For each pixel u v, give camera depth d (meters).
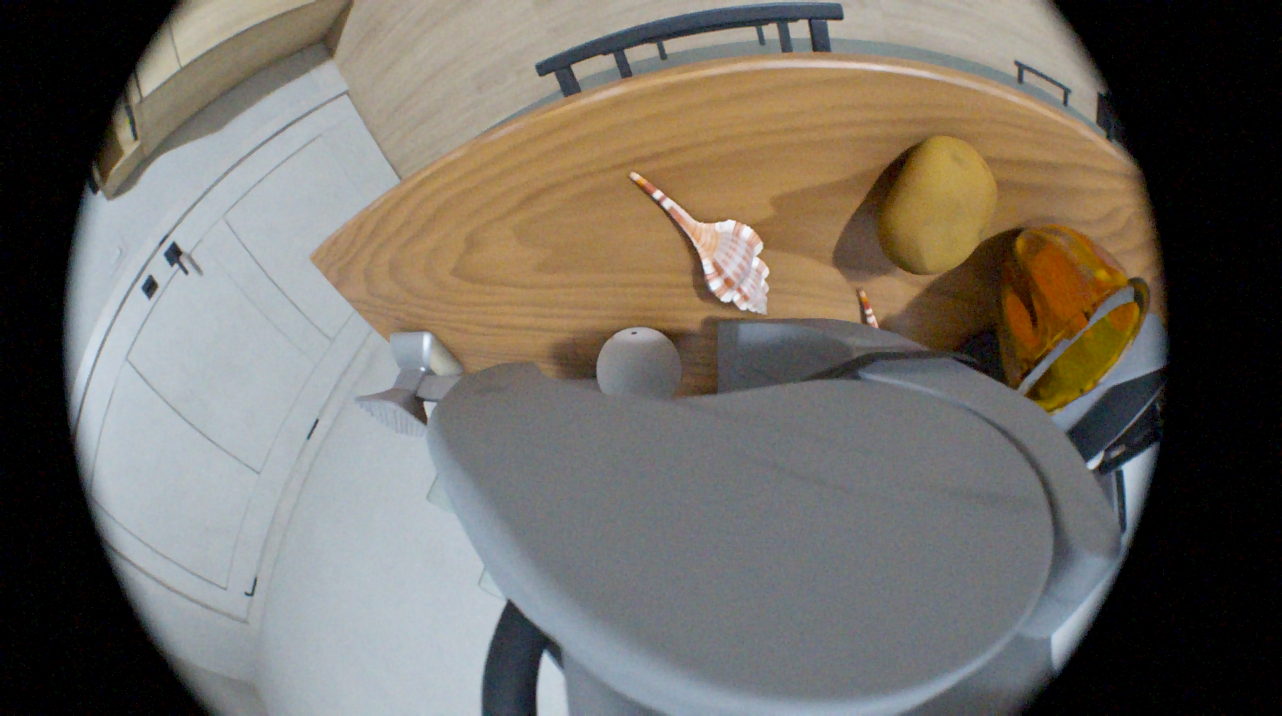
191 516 0.309
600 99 0.085
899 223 0.065
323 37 0.569
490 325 0.215
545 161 0.108
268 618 0.410
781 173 0.088
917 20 0.287
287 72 0.527
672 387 0.150
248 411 0.635
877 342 0.051
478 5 0.573
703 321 0.154
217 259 0.502
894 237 0.068
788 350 0.077
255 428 0.654
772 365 0.084
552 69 0.162
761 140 0.081
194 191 0.347
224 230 0.509
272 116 0.555
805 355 0.070
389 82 0.801
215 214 0.460
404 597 0.459
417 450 0.718
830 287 0.114
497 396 0.053
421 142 1.024
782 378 0.081
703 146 0.089
